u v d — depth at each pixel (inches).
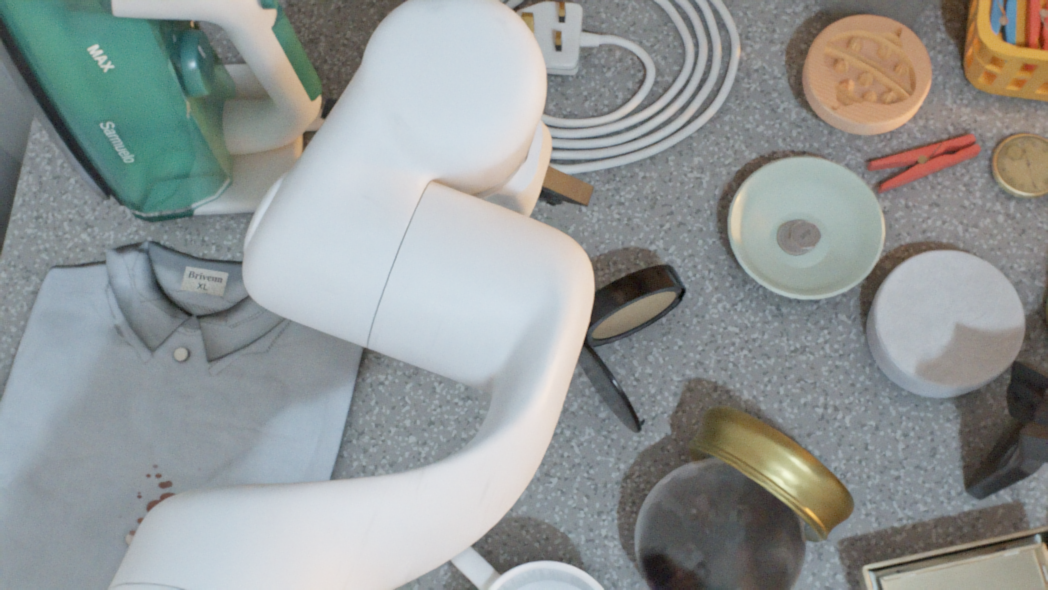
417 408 33.03
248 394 32.79
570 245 20.23
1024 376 26.60
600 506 32.06
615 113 34.71
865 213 32.77
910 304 31.50
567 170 34.37
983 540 29.13
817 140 34.40
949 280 31.62
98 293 34.18
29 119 58.34
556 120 34.75
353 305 19.61
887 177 34.00
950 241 33.41
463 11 19.42
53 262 34.74
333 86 35.70
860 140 34.33
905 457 31.95
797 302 33.20
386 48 19.43
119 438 32.89
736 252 32.32
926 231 33.53
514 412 18.23
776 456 28.10
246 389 32.86
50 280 34.31
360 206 19.40
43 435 32.90
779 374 32.71
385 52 19.43
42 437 32.88
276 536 16.27
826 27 35.30
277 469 32.27
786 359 32.81
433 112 19.40
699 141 34.60
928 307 31.45
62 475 32.65
